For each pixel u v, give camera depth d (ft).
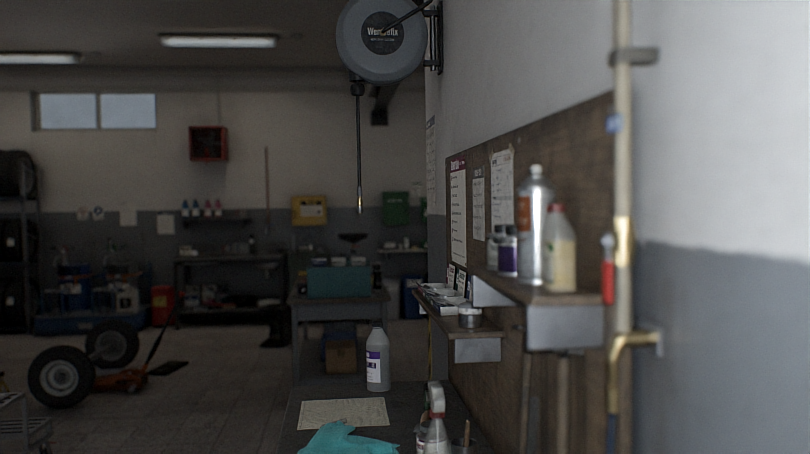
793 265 2.004
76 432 14.501
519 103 4.970
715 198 2.412
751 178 2.199
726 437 2.373
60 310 26.491
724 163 2.351
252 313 28.578
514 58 5.082
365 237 26.959
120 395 17.290
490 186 5.559
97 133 27.586
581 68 3.701
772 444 2.119
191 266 28.225
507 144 4.975
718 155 2.387
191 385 18.143
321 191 28.642
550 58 4.231
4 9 19.191
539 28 4.445
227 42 22.337
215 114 28.040
